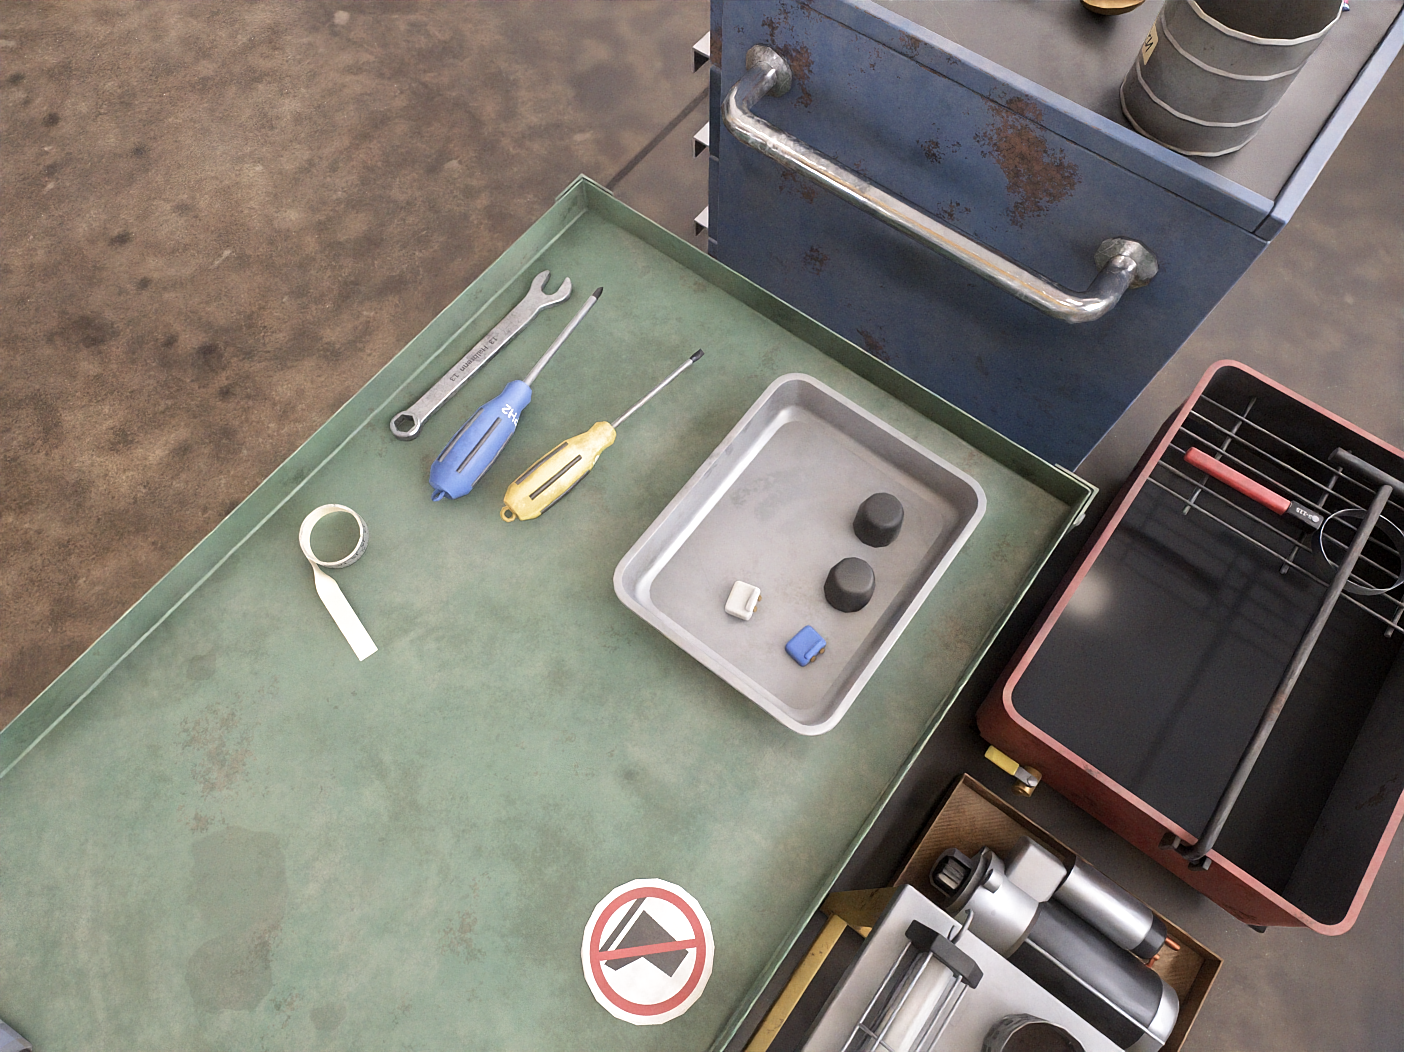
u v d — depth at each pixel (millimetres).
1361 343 1641
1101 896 1169
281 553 618
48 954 522
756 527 618
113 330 1675
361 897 533
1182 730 1294
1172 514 1425
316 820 550
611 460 644
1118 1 627
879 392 664
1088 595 1374
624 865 539
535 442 650
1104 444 1565
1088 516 1513
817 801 552
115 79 1925
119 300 1701
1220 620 1357
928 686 579
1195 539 1408
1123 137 568
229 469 1561
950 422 641
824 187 667
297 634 596
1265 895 1070
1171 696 1313
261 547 620
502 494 634
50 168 1829
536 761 563
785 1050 1213
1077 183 611
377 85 1911
